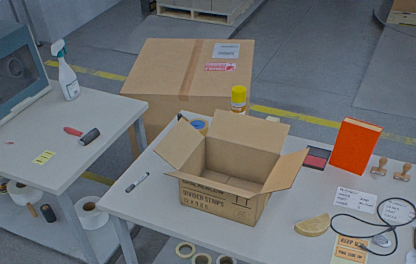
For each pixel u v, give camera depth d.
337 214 1.339
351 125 1.351
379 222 1.318
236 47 2.426
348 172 1.488
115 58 4.086
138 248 2.400
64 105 1.892
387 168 1.493
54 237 2.221
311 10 4.686
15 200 2.375
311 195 1.416
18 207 2.394
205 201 1.335
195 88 2.125
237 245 1.279
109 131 1.733
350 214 1.347
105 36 4.457
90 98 1.924
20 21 4.357
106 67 3.964
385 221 1.300
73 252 2.143
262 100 3.434
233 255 1.277
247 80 2.157
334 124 3.154
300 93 3.482
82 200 2.254
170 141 1.313
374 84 3.478
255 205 1.235
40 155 1.638
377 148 2.932
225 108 2.117
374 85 3.468
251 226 1.326
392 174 1.470
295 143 1.619
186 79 2.184
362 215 1.342
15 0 4.163
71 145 1.677
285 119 3.230
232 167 1.458
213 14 4.546
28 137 1.730
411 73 3.543
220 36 4.197
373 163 1.516
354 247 1.251
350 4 4.754
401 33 4.008
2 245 2.463
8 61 1.779
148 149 1.635
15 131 1.765
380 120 3.163
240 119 1.367
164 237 2.449
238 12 4.408
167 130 1.719
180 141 1.335
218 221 1.352
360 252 1.237
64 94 1.886
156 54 2.412
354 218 1.331
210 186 1.137
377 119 3.174
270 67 3.816
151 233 2.475
